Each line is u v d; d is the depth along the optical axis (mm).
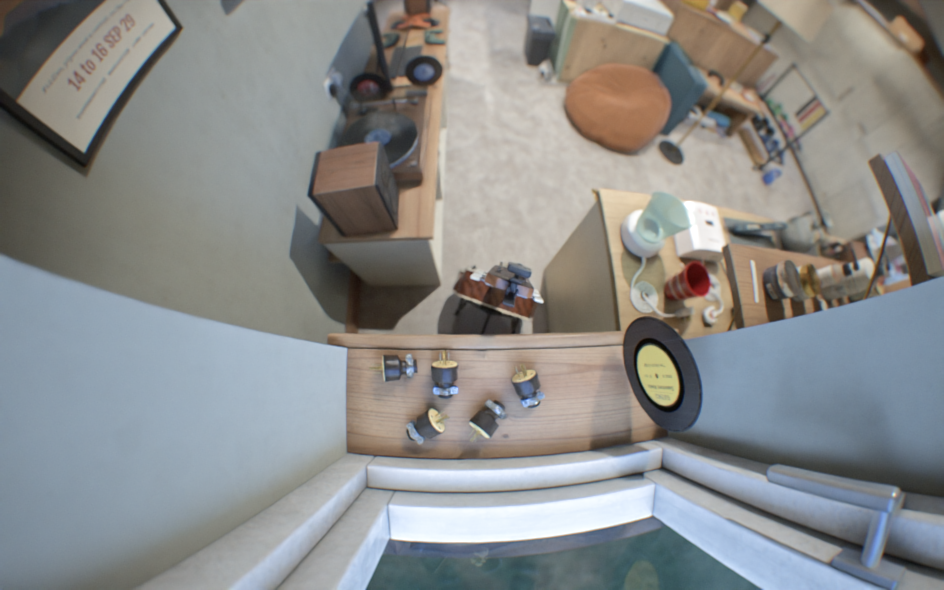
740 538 154
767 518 151
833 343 149
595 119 1615
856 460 98
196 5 263
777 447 198
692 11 1137
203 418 148
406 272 1328
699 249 730
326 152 726
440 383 405
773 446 204
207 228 494
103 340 78
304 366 306
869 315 110
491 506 311
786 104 1876
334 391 384
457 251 1597
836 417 133
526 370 412
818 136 1572
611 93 1617
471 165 1733
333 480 287
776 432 205
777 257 367
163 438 109
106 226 241
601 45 1560
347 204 768
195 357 148
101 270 240
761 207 1780
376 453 403
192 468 126
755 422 239
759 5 1542
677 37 1405
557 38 1767
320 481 278
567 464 360
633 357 404
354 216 838
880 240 765
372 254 1100
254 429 204
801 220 716
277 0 498
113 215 252
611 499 310
